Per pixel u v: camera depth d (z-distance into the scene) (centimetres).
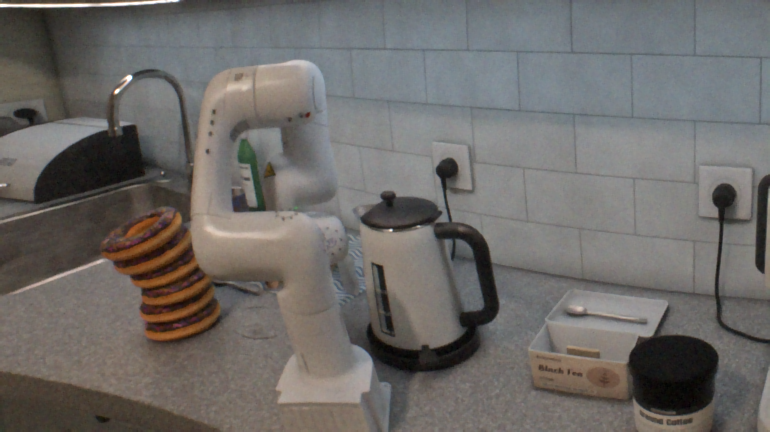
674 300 98.3
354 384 56.0
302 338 53.6
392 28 108.1
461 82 105.6
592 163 101.3
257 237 51.3
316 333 54.3
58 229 113.1
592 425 64.8
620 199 101.0
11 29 145.3
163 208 69.1
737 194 95.0
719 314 92.3
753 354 81.3
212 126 55.6
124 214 124.7
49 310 74.4
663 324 90.5
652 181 99.2
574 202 103.3
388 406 61.9
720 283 98.9
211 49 127.0
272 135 122.9
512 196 106.3
